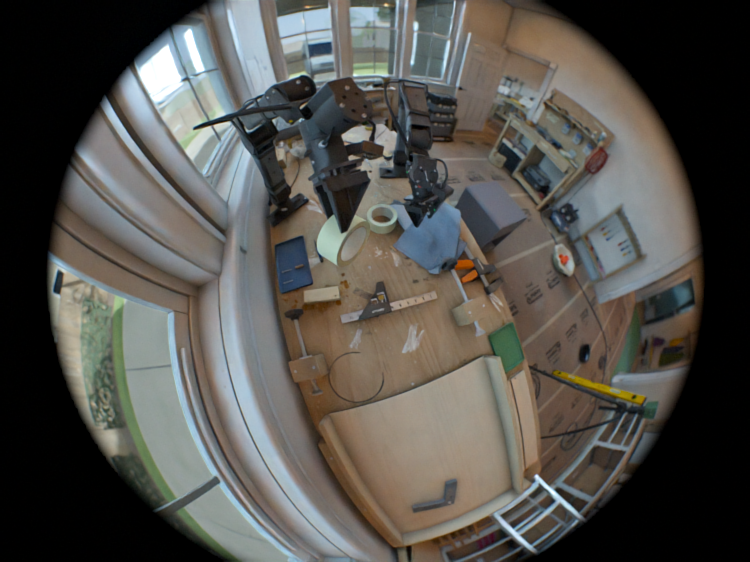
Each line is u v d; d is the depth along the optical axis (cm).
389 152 83.6
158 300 17.9
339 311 55.3
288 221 67.2
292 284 57.7
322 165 23.9
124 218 7.6
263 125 30.5
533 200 196.6
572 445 68.5
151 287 16.6
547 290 147.4
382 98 187.2
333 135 22.0
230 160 47.8
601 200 103.7
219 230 33.9
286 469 18.1
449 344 51.9
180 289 24.2
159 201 14.0
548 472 60.0
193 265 23.8
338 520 16.6
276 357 45.5
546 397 106.4
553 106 86.2
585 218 141.0
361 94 15.7
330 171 25.1
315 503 15.3
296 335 52.3
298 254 61.5
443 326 53.9
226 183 42.3
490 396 43.5
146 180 10.1
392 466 35.6
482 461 33.8
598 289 139.7
